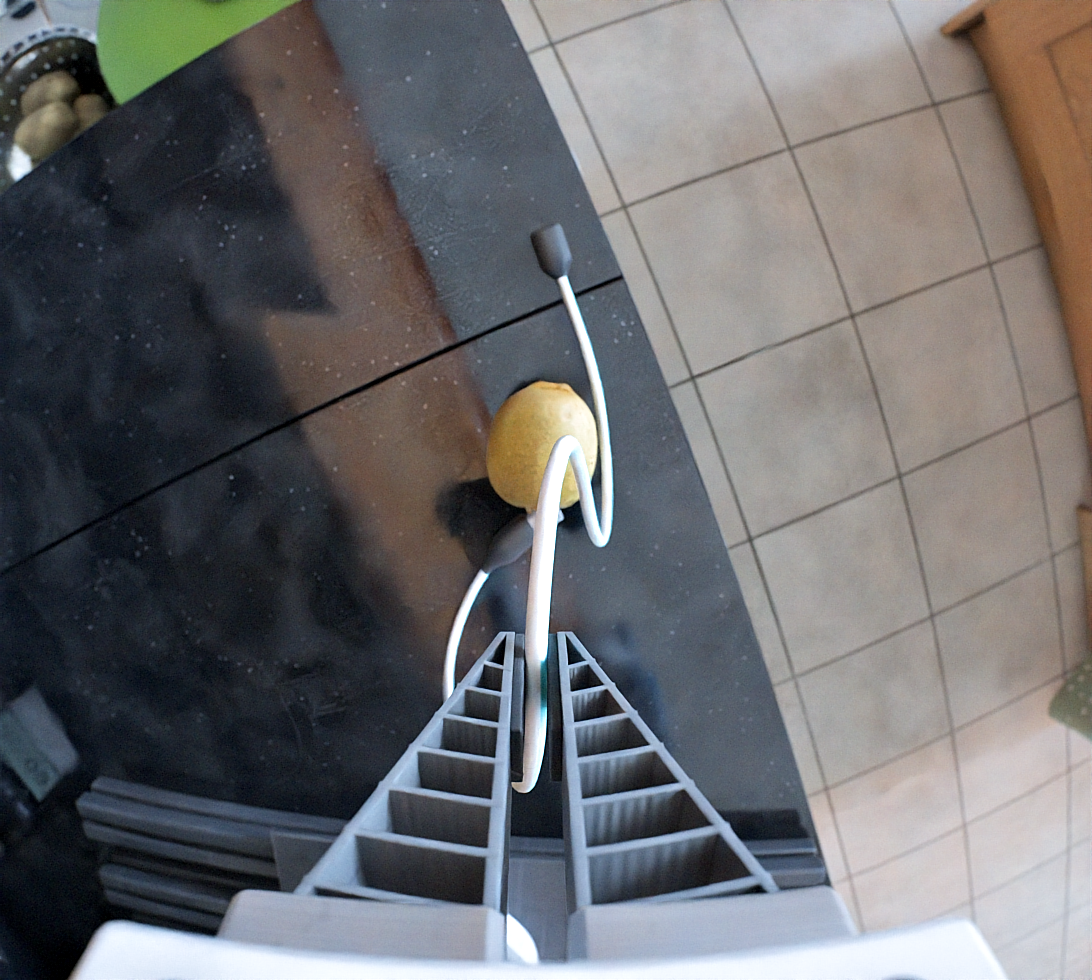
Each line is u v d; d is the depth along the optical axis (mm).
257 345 309
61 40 426
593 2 1046
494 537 324
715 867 78
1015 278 1149
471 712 114
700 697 351
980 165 1099
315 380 313
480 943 58
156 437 320
